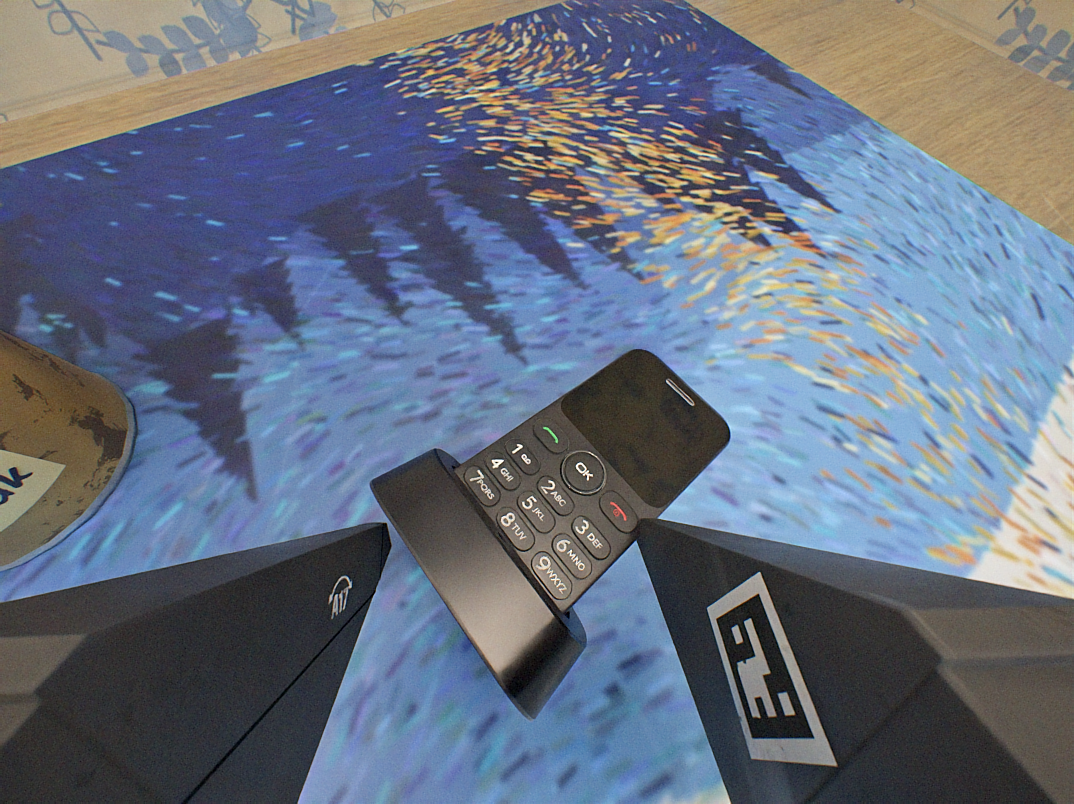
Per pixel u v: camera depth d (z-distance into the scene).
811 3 0.343
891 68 0.304
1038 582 0.152
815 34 0.321
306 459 0.159
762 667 0.066
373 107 0.256
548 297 0.198
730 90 0.281
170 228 0.206
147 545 0.144
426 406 0.171
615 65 0.288
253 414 0.166
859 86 0.292
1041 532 0.160
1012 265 0.221
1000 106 0.289
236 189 0.220
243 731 0.060
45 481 0.129
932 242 0.226
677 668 0.135
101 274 0.192
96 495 0.146
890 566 0.062
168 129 0.238
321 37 0.288
